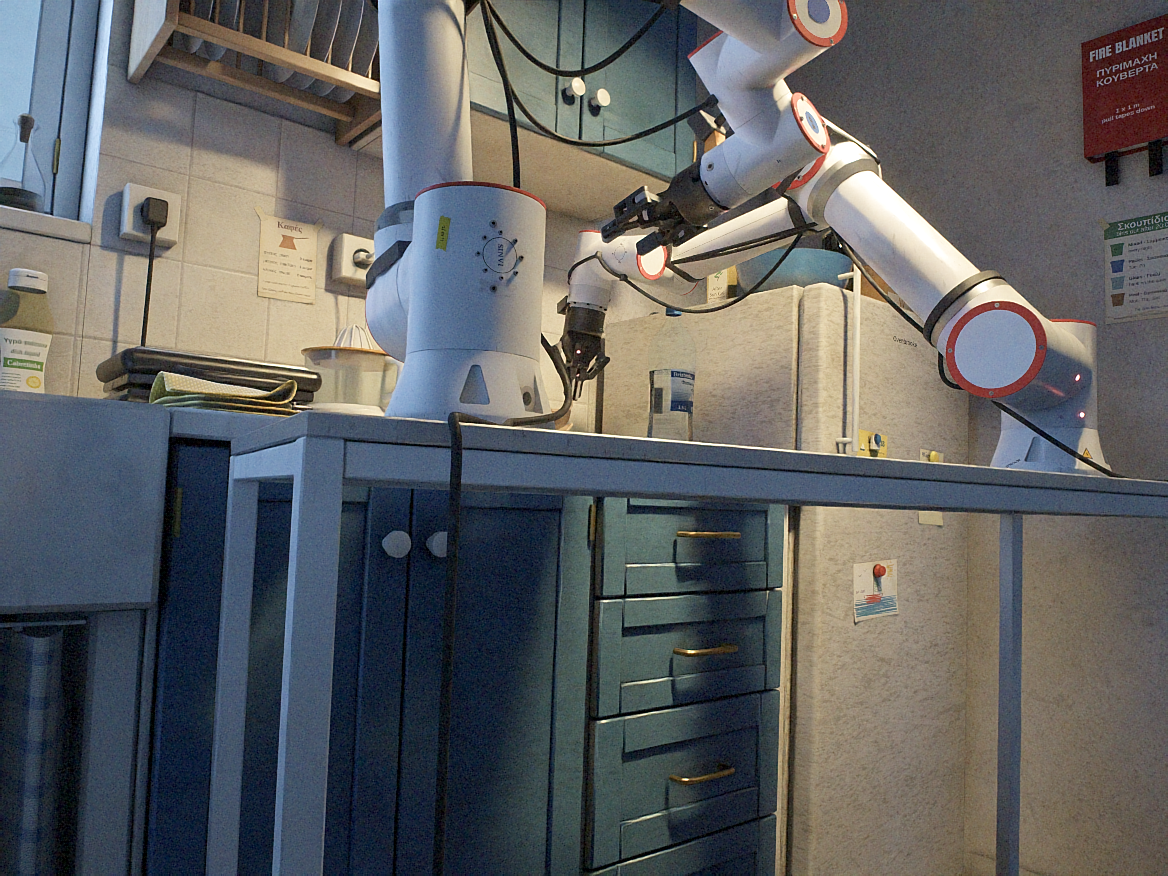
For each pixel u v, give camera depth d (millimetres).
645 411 1882
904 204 1161
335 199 1623
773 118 1005
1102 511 898
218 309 1480
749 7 879
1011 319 1005
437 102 854
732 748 1403
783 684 1514
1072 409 1094
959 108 2027
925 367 1763
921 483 765
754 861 1430
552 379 1939
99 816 833
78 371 1340
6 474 756
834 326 1562
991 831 1842
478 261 705
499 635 1124
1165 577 1629
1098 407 1745
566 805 1175
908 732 1679
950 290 1075
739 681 1409
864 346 1622
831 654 1524
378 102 1486
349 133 1576
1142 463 1675
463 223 707
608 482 610
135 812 856
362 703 992
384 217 849
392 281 806
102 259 1367
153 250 1362
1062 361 1019
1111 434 1722
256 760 920
